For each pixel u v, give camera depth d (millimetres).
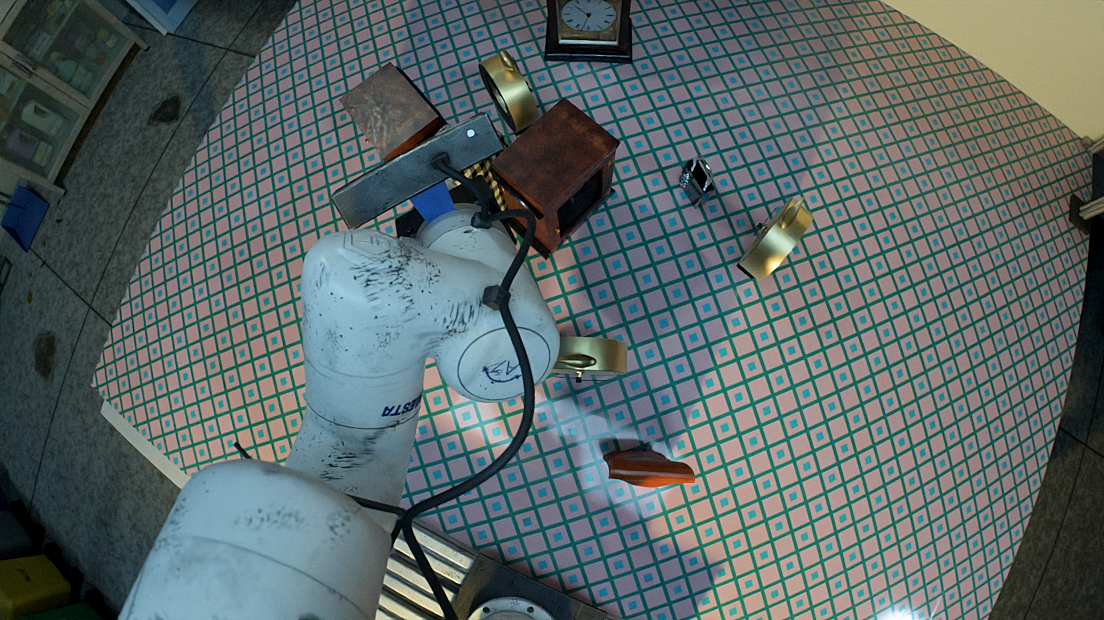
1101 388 1273
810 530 622
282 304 728
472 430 679
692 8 761
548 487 660
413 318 260
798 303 673
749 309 677
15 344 1641
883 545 607
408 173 348
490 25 780
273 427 700
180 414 714
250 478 148
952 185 681
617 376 677
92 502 1494
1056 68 598
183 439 707
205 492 142
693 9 761
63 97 1505
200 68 1756
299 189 757
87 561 1457
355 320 248
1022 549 1223
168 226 771
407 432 316
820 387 653
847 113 713
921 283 662
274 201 758
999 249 658
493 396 308
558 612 588
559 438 670
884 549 605
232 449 699
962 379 633
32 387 1597
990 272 654
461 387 298
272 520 140
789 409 652
